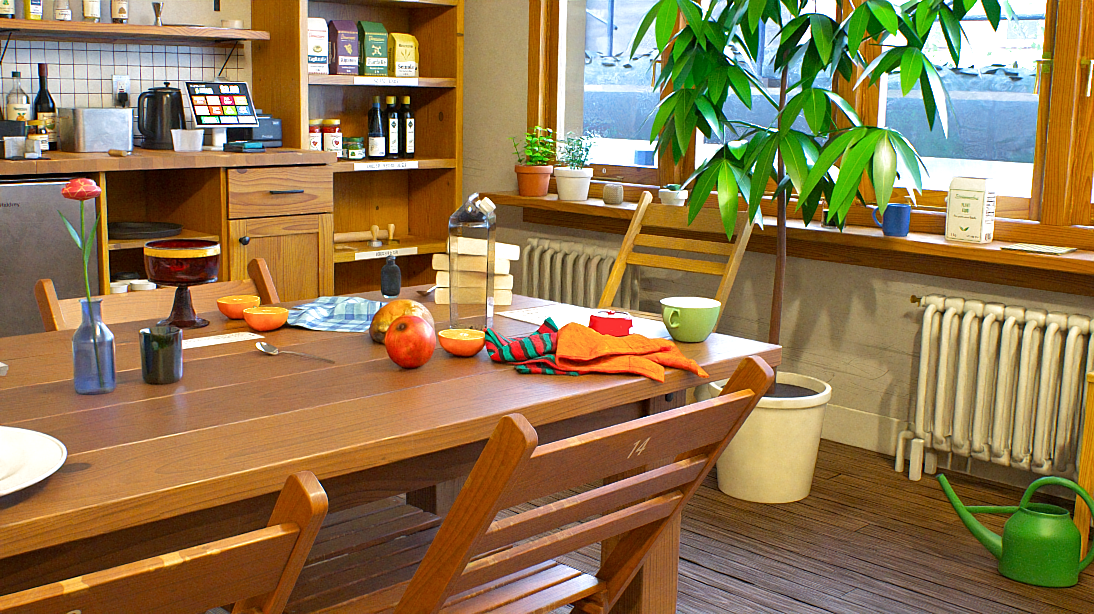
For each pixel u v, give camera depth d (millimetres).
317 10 4876
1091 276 3330
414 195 5312
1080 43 3304
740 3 3234
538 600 1647
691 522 3223
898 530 3185
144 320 1948
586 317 2054
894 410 3848
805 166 2983
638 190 4526
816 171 2918
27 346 1734
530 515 1332
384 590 1676
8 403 1419
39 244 3615
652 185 4541
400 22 5182
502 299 2155
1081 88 3340
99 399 1448
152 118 4252
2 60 4023
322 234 4326
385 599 1639
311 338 1833
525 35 4866
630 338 1710
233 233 4066
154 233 3950
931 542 3100
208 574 963
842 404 3986
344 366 1651
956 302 3485
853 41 3015
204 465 1204
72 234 1471
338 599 1635
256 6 4644
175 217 4287
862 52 3811
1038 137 3459
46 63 4034
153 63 4415
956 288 3647
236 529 1331
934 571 2907
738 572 2886
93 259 3745
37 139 3871
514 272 5072
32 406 1409
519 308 2126
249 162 4043
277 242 4204
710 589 2783
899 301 3792
